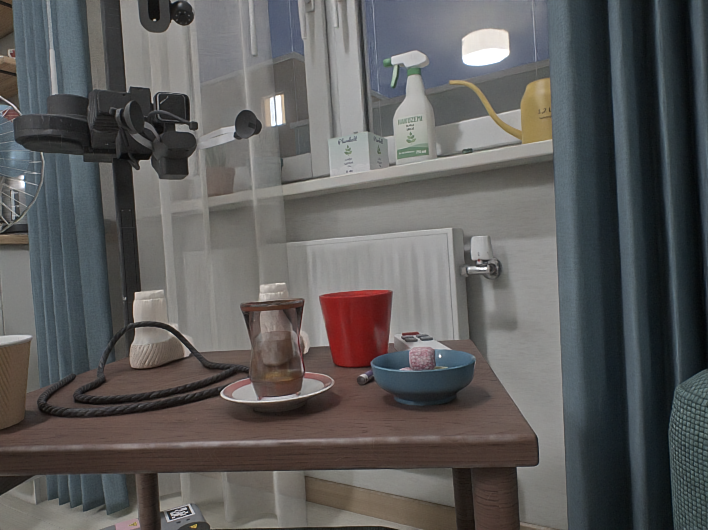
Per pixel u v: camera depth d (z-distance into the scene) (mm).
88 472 412
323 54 1531
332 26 1535
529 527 1183
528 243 1163
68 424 474
